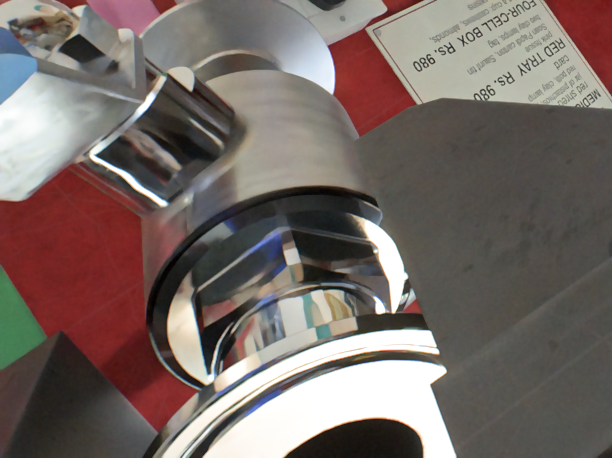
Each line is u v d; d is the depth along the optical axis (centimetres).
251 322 10.8
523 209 7.4
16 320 33.3
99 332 40.7
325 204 12.0
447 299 6.6
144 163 11.6
